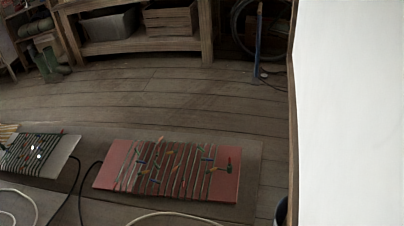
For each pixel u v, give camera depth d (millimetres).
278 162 1532
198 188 496
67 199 518
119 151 565
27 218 498
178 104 1896
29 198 523
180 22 2003
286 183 1445
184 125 1758
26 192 540
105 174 531
